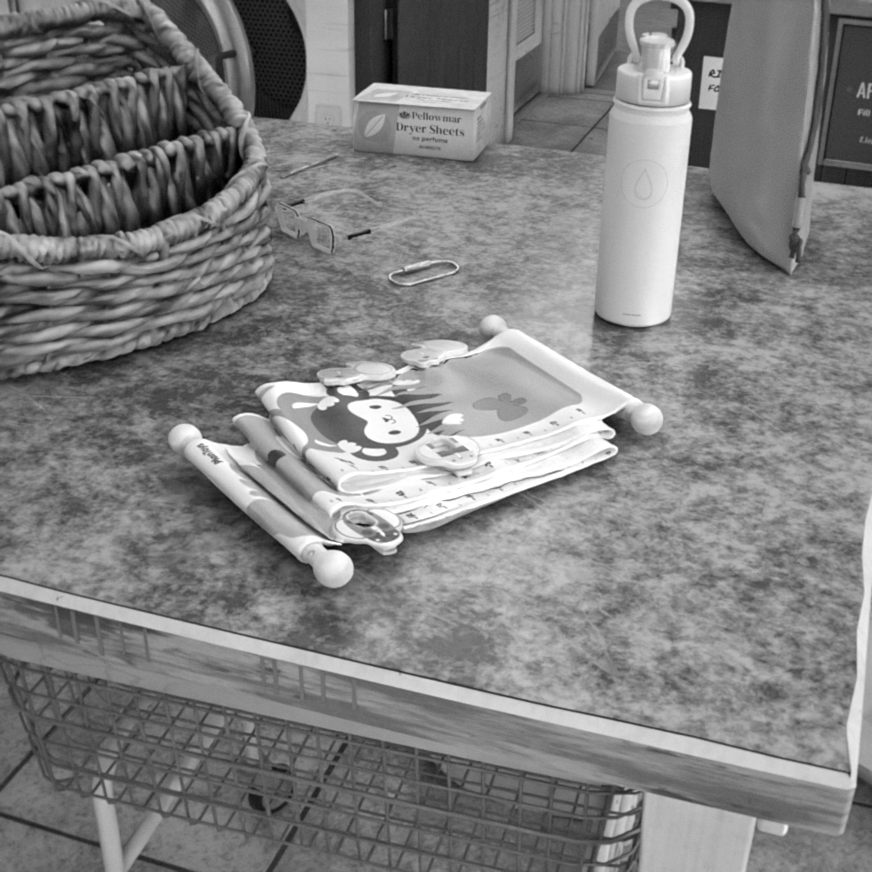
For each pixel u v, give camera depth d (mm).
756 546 876
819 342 1180
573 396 1038
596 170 1638
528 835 1822
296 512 860
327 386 1043
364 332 1176
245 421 972
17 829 1805
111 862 1379
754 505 924
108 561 844
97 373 1090
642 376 1108
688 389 1087
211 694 1080
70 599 813
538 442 976
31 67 1186
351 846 1797
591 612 806
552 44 5565
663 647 776
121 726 1354
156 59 1271
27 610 826
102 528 879
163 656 804
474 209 1490
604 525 896
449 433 983
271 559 851
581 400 1031
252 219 1189
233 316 1202
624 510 914
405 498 901
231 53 3412
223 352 1132
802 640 784
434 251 1365
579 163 1663
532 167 1643
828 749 698
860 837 1825
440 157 1666
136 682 1099
